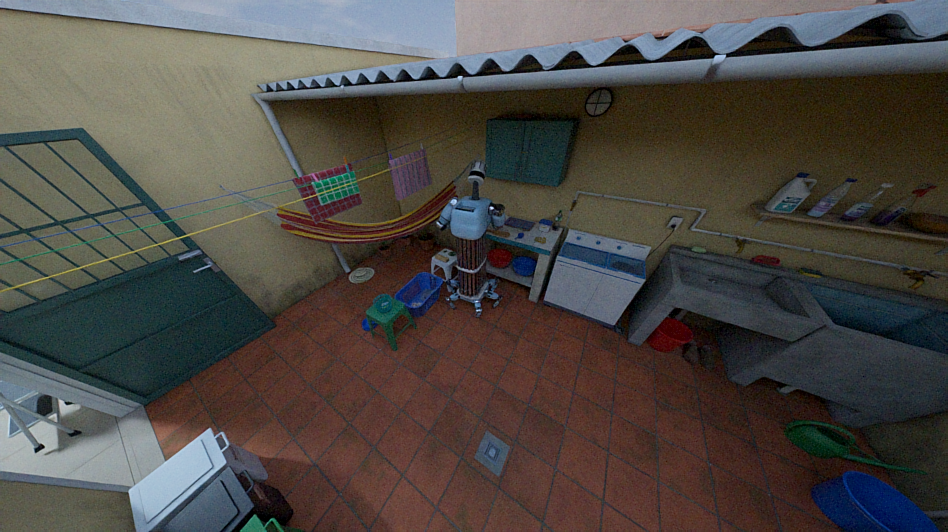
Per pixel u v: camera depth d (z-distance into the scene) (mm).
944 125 1174
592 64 833
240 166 2076
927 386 1325
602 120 1873
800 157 1464
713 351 2201
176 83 1650
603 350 2251
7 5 1150
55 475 1636
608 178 2080
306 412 1905
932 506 1300
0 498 902
